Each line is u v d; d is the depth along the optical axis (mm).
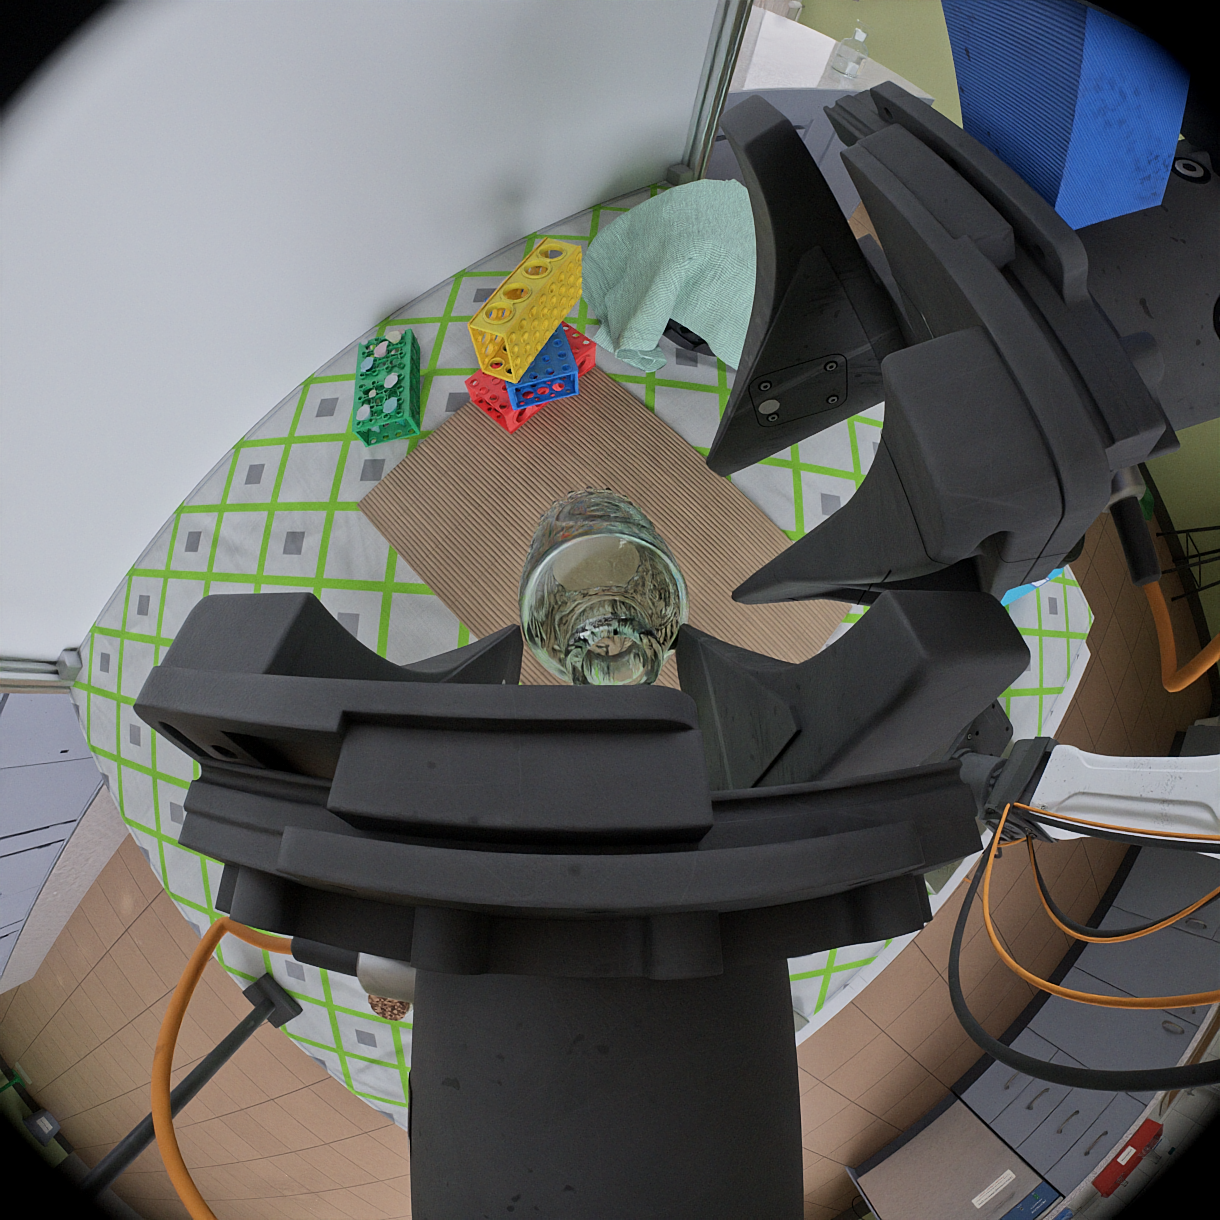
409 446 409
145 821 329
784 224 67
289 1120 812
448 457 406
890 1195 649
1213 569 1206
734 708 96
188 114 103
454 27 163
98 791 692
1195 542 1280
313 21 100
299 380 406
